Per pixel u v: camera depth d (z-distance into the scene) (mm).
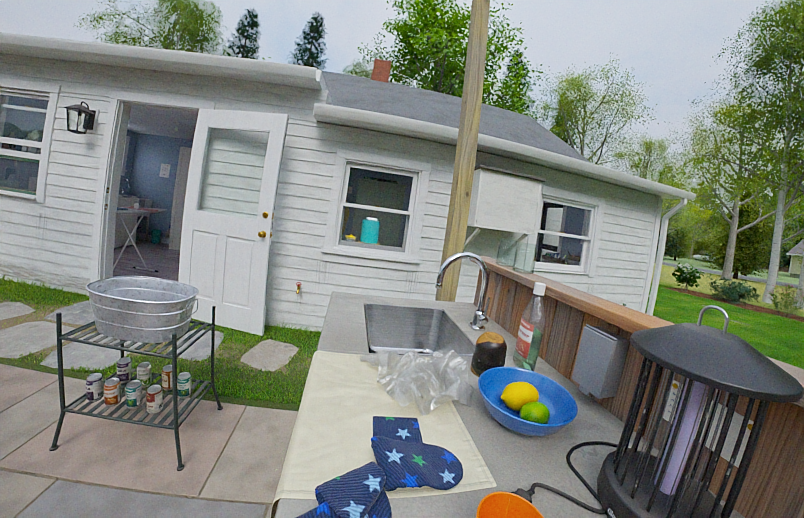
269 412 1426
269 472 1047
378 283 2720
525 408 441
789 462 231
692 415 255
